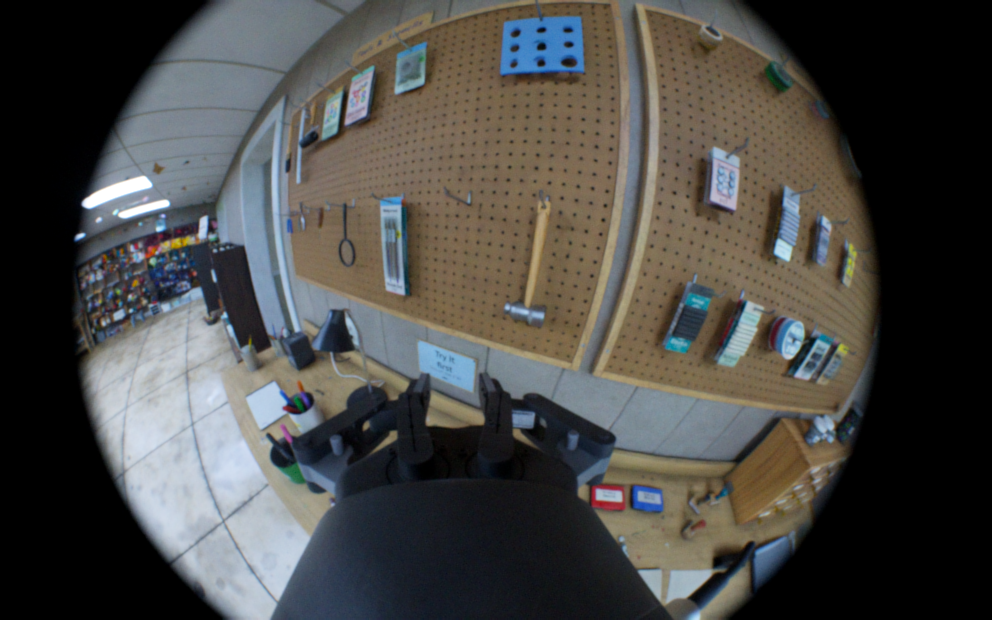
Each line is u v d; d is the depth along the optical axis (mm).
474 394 602
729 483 240
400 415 82
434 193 419
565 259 359
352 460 65
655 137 216
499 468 54
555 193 327
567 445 74
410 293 538
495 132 326
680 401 348
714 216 213
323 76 441
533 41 206
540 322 357
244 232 1291
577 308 378
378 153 439
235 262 1322
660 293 300
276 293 1739
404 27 284
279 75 480
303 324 1049
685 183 222
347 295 667
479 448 60
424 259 485
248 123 779
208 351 1512
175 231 1931
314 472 51
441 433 80
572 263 356
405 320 617
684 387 317
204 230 1754
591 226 321
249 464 745
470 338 500
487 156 349
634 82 202
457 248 441
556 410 96
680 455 374
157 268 1615
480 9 205
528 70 237
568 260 357
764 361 205
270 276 1636
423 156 398
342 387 676
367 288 610
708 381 287
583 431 75
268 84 504
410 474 51
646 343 336
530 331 434
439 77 314
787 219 108
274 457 312
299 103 535
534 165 324
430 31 264
